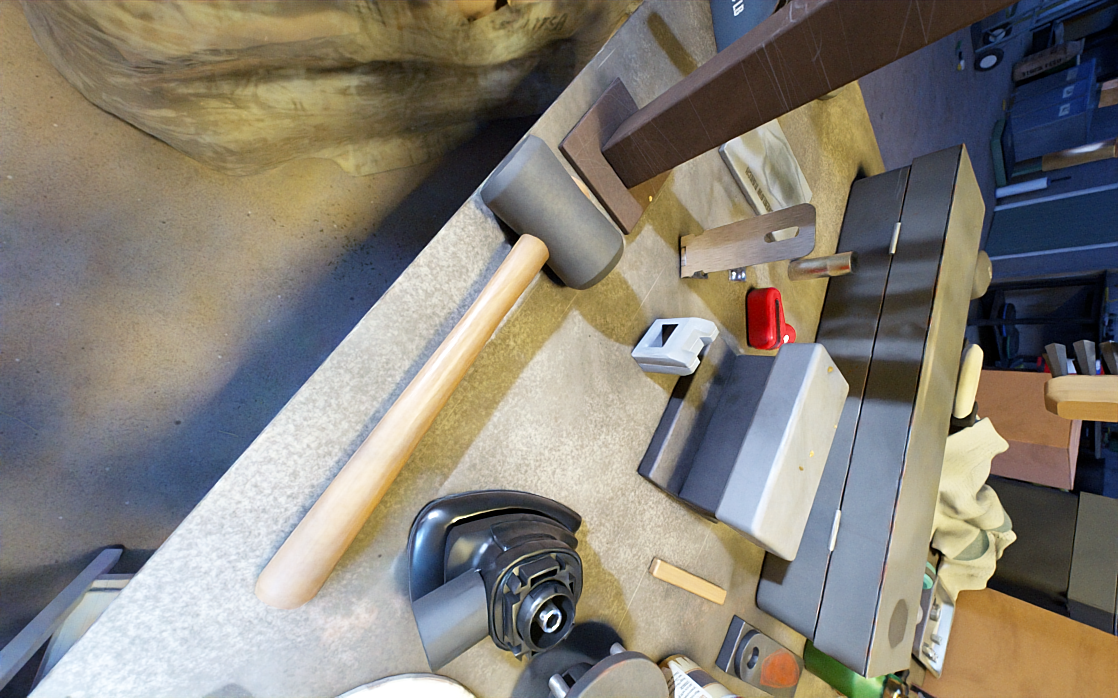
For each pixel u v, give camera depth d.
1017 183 4.691
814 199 0.562
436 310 0.269
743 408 0.392
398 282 0.255
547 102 1.208
